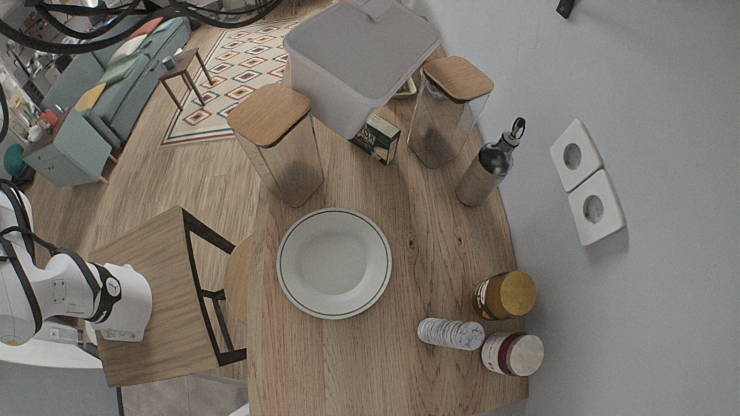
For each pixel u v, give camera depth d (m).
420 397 0.345
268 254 0.456
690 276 0.092
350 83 0.305
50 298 0.165
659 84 0.120
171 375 0.350
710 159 0.071
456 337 0.241
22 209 0.150
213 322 1.194
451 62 0.391
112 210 1.478
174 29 2.133
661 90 0.120
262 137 0.313
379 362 0.376
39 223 1.378
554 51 0.284
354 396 0.349
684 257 0.104
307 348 0.385
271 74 2.061
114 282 0.329
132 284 0.383
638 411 0.096
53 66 1.932
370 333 0.398
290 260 0.437
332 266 0.442
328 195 0.510
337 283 0.429
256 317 0.405
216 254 1.368
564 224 0.316
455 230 0.478
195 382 1.024
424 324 0.372
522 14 0.332
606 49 0.183
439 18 0.744
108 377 0.314
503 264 0.446
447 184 0.522
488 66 0.503
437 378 0.360
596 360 0.203
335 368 0.371
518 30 0.360
